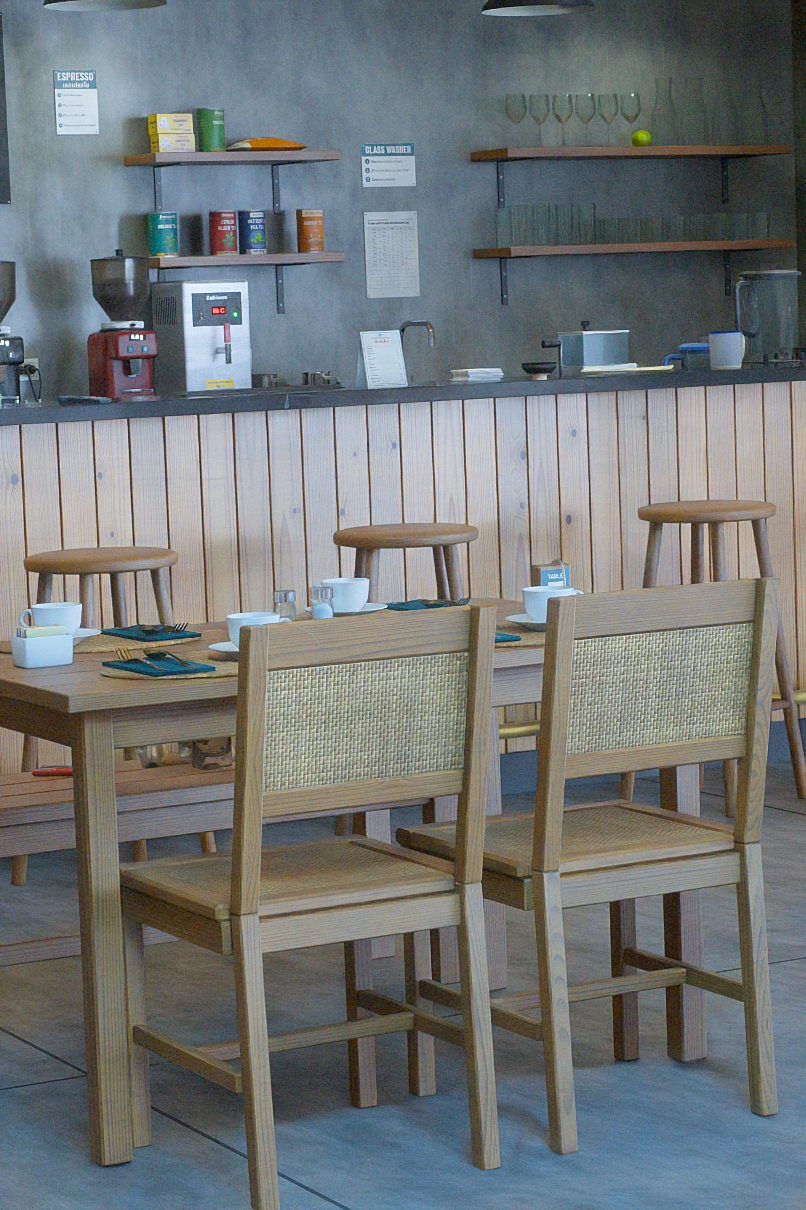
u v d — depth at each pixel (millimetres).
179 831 5734
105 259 9940
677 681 4851
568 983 5994
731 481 8529
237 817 4520
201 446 7757
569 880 4829
